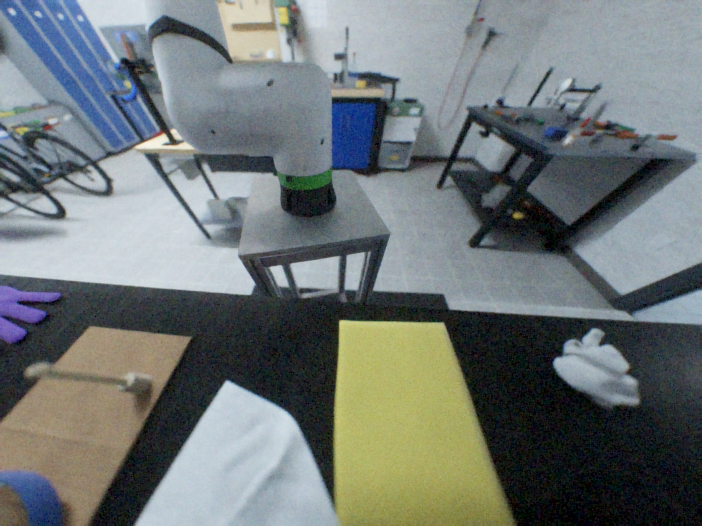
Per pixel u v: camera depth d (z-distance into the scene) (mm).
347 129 2125
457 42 1975
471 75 2158
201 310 300
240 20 1928
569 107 1139
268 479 172
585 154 996
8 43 2216
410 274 1466
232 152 368
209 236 1755
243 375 239
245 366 245
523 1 1737
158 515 162
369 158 2379
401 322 282
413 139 2314
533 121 1367
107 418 206
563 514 161
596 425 200
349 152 2346
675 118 1044
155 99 2599
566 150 991
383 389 226
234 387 229
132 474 181
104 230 1870
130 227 1898
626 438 192
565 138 1104
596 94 1413
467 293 1345
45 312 293
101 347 257
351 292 1356
